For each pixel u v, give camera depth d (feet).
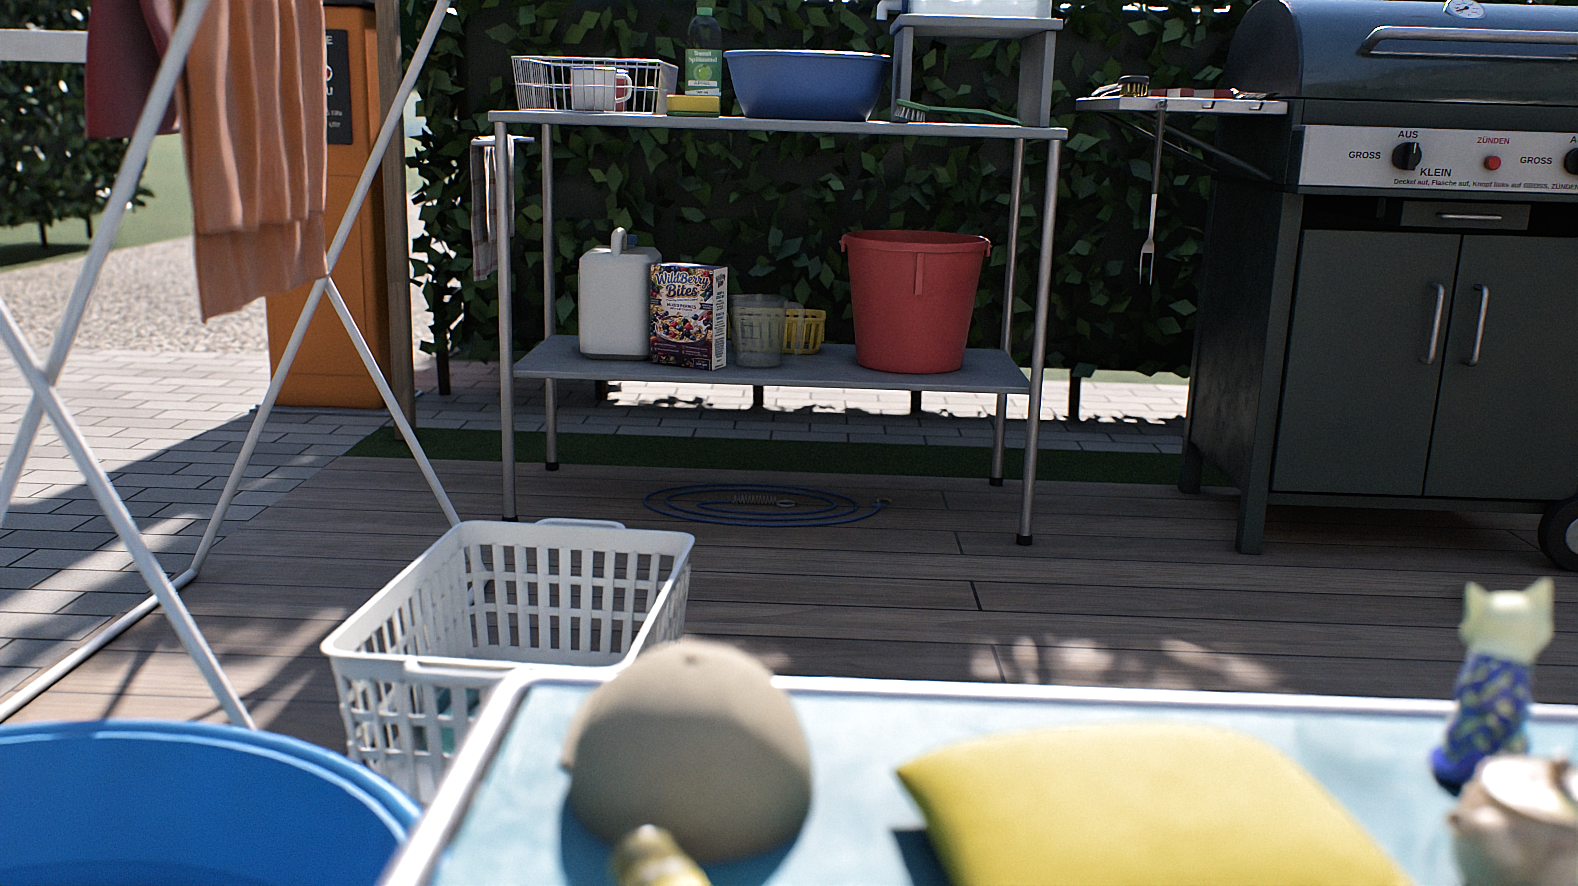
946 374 8.516
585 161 10.939
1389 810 3.083
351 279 11.141
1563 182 7.523
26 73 20.611
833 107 8.172
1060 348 11.362
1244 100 7.745
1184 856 2.350
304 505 8.756
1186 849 2.366
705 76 8.901
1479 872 2.652
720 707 2.863
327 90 10.757
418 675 4.560
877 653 6.636
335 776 4.035
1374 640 7.007
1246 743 2.817
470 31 10.830
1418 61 7.637
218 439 10.367
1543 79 7.633
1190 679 6.441
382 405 11.460
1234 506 9.400
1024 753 2.729
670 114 7.872
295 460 9.836
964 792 2.665
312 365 11.330
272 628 6.714
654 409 11.870
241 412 11.275
